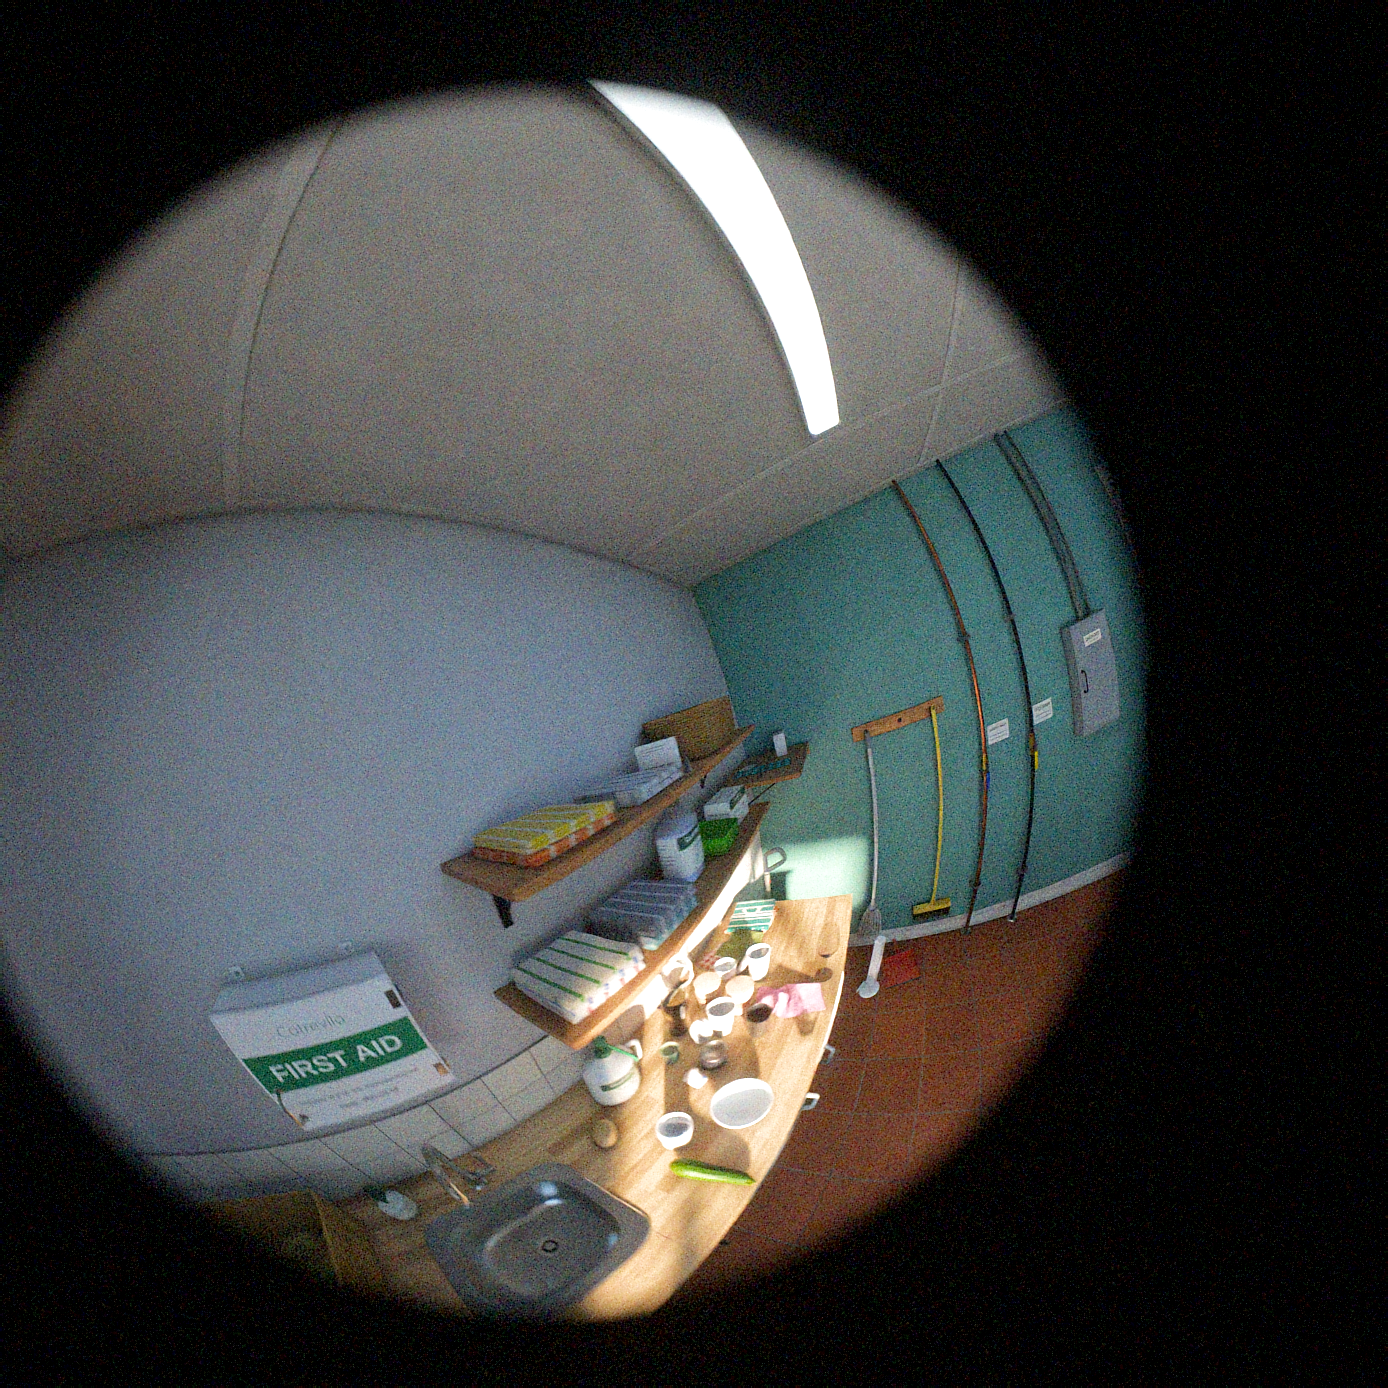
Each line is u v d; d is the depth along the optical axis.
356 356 0.278
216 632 0.414
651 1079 0.456
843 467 0.698
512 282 0.216
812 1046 0.298
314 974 0.332
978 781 0.521
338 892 0.450
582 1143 0.274
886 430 0.413
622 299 0.257
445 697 0.702
